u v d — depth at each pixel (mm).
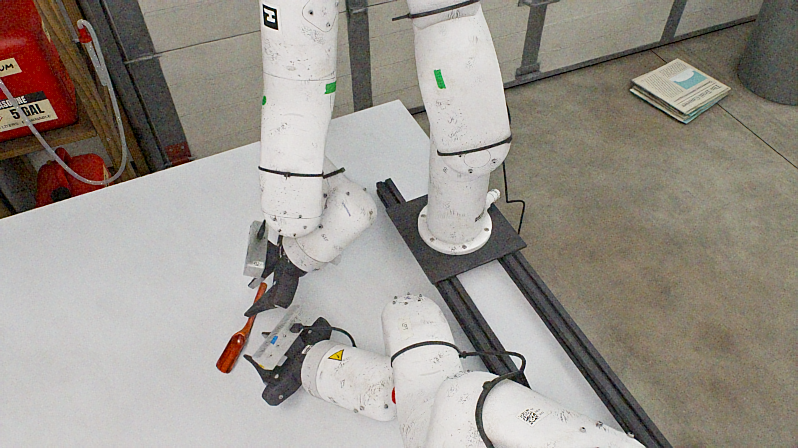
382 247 1070
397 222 1060
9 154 1568
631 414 834
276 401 811
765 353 1858
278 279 887
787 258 2097
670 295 2000
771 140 2499
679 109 2558
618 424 856
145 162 2223
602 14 2642
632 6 2680
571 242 2151
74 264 1050
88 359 929
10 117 1542
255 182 1179
